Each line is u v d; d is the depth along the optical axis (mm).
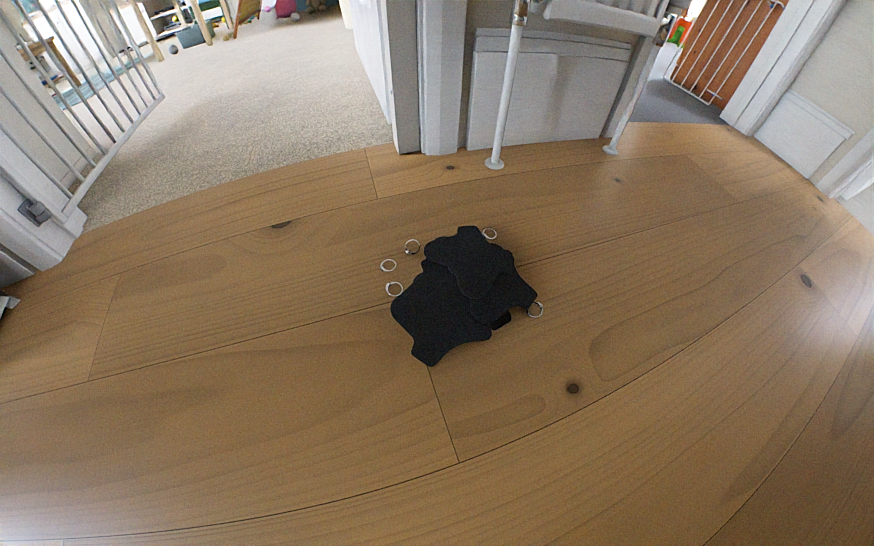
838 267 417
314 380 279
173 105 753
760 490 205
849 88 460
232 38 1459
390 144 540
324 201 438
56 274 332
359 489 223
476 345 311
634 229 430
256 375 277
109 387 244
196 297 327
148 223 408
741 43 751
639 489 222
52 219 332
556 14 298
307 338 306
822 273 401
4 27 1188
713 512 200
